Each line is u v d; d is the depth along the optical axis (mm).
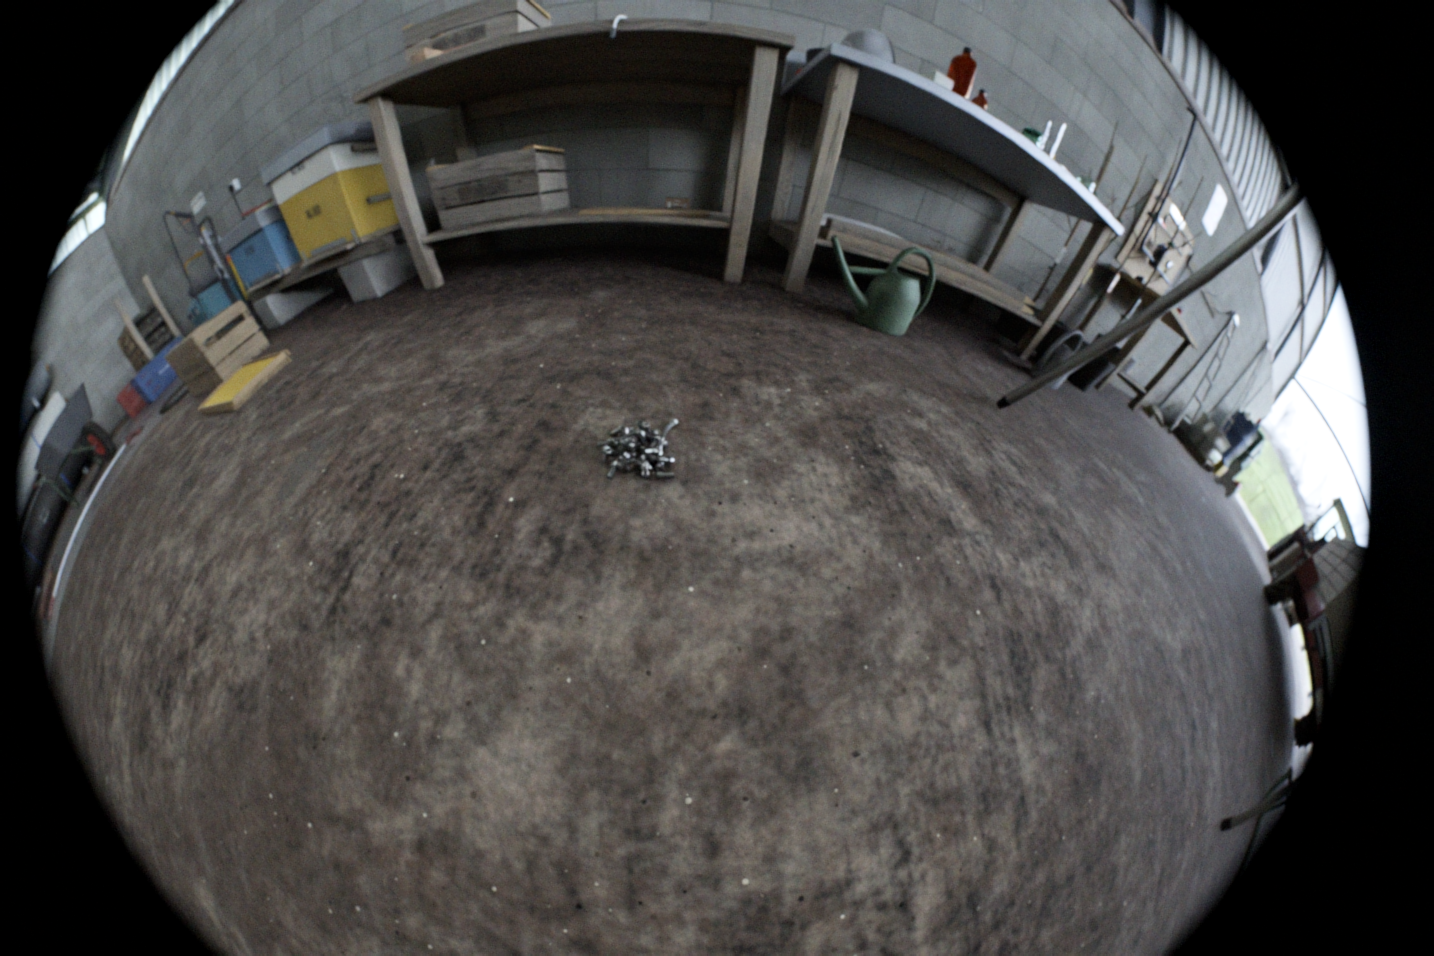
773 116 892
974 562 373
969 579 355
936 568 365
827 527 397
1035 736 211
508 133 888
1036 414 738
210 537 239
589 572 334
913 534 399
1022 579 356
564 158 932
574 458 438
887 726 244
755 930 124
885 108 645
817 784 212
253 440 399
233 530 264
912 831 173
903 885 137
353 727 182
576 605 309
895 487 455
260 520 292
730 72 639
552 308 798
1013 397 641
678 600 323
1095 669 250
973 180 893
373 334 718
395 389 527
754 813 197
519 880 137
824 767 222
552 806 186
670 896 146
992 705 246
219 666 143
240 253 538
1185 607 283
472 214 864
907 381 700
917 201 1098
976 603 332
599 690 258
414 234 787
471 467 412
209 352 454
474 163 712
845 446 506
